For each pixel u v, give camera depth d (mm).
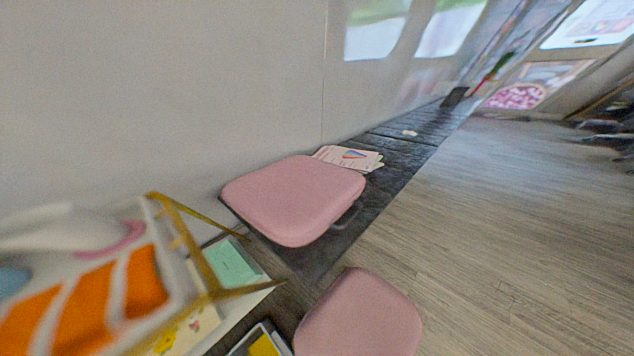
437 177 1138
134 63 220
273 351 415
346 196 327
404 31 592
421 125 1016
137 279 177
